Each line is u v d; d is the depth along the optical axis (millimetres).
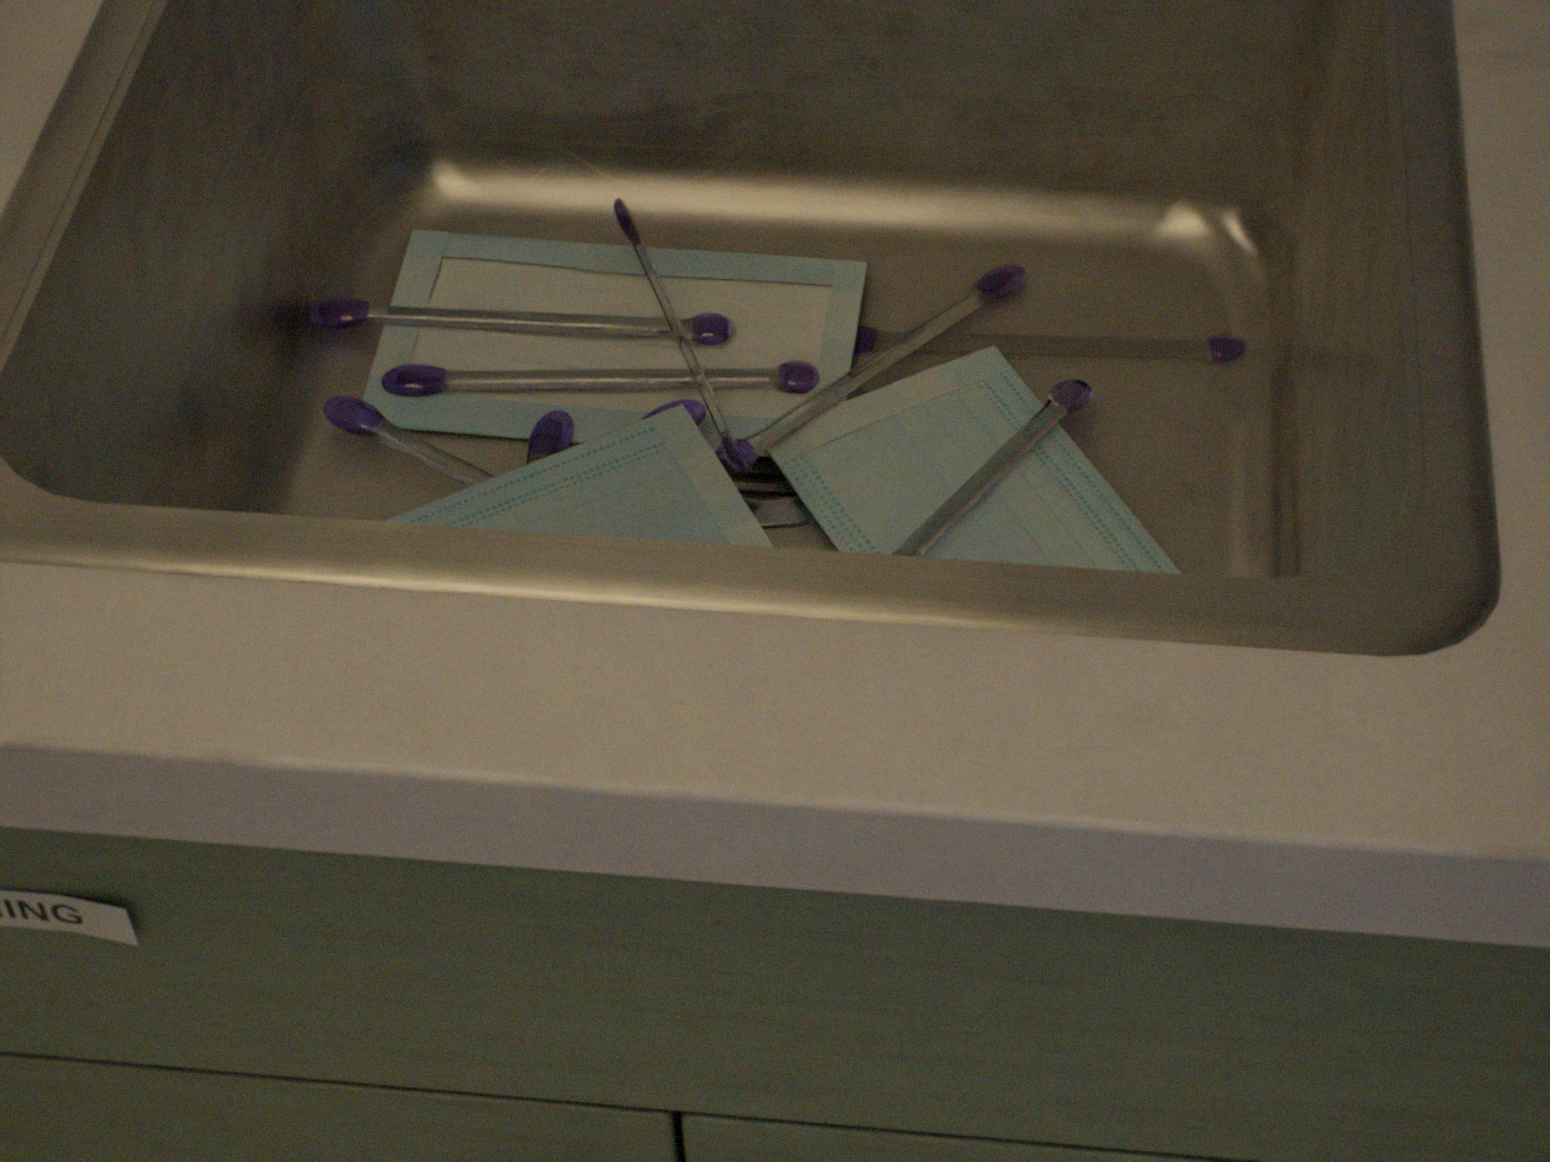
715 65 1007
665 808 651
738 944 735
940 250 1025
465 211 1046
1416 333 744
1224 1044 744
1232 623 674
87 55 845
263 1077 822
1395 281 764
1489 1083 743
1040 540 915
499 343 989
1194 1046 747
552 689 669
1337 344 858
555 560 695
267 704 668
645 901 725
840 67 1001
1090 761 648
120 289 832
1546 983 705
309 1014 789
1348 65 904
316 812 669
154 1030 806
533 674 672
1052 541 914
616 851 666
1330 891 644
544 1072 798
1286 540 901
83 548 703
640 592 687
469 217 1045
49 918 765
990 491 929
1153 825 636
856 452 944
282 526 706
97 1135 859
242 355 940
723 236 1034
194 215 892
